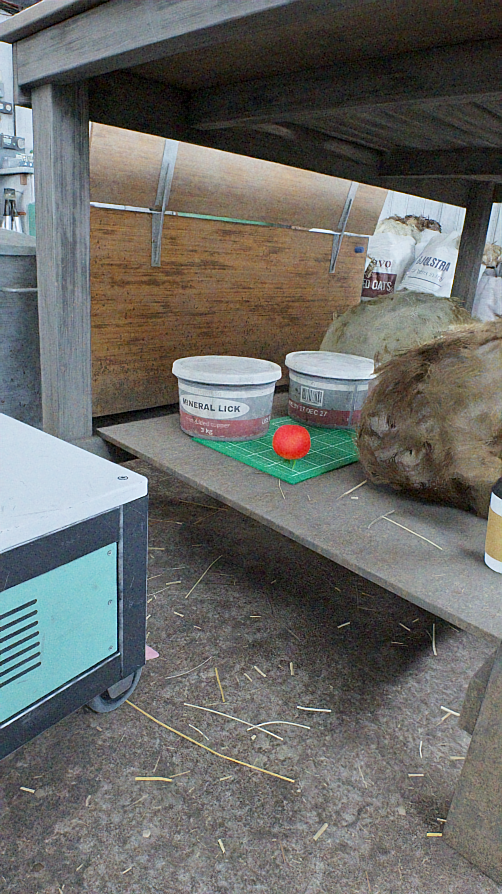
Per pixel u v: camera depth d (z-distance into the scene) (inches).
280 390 87.79
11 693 20.42
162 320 64.32
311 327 83.70
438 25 24.92
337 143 52.77
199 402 38.49
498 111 38.23
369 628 33.88
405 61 28.73
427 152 54.43
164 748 24.70
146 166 55.52
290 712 27.23
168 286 63.52
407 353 32.74
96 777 23.06
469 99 27.73
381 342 46.84
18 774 22.85
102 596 22.87
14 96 32.74
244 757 24.59
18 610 19.67
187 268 64.63
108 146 51.87
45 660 21.32
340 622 34.23
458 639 33.49
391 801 23.05
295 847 20.94
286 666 30.25
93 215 54.76
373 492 33.38
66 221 34.26
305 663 30.58
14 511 19.46
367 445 33.52
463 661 31.65
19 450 24.76
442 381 29.12
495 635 21.38
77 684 22.85
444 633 33.94
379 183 59.08
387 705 28.12
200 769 23.84
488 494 29.34
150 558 39.36
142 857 20.13
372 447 32.33
